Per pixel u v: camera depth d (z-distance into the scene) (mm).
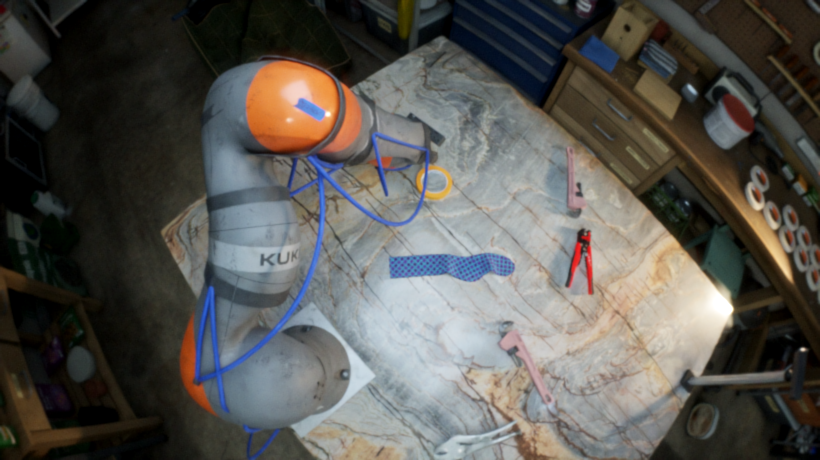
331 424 813
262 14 2062
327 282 952
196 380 428
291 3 2109
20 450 574
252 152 443
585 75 1224
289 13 2128
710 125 1039
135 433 1239
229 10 1970
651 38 1244
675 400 823
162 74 2293
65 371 1278
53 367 1228
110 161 1993
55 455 894
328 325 895
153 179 1942
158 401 1466
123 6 2765
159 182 1935
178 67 2315
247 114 389
